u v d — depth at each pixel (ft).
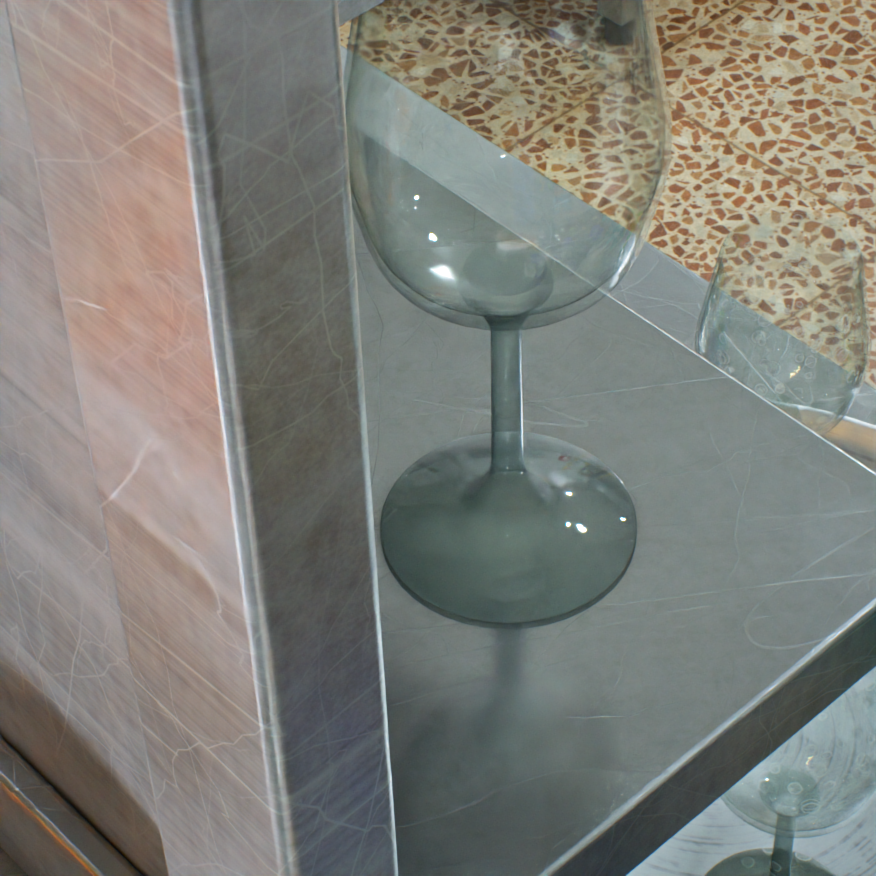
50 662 1.482
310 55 0.957
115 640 1.370
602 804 1.933
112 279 1.066
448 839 1.917
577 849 1.907
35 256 1.172
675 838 3.441
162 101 0.942
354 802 1.298
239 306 1.009
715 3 9.578
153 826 1.493
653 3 9.595
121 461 1.168
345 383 1.090
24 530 1.392
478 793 1.946
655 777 1.949
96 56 0.966
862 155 8.892
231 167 0.960
